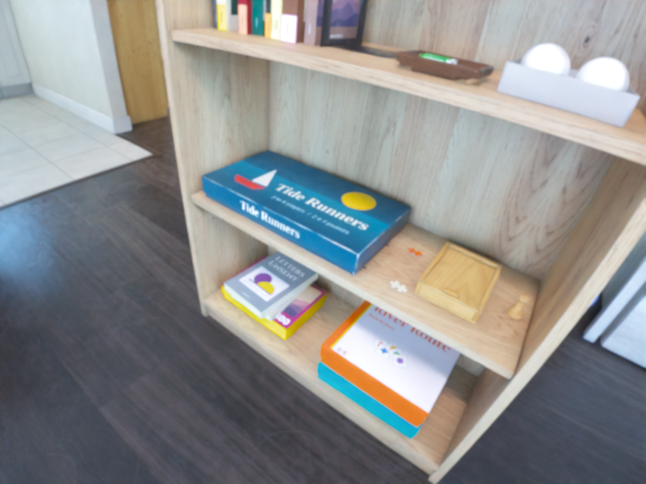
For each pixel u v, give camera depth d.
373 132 0.772
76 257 1.242
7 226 1.345
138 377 0.898
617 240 0.341
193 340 1.012
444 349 0.820
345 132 0.816
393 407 0.741
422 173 0.747
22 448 0.714
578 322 1.212
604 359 1.081
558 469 0.791
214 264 1.014
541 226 0.646
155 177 1.779
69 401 0.820
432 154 0.714
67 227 1.379
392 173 0.791
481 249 0.743
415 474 0.771
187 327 1.047
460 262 0.662
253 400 0.884
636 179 0.361
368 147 0.798
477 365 0.892
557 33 0.497
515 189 0.646
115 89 2.089
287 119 0.901
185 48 0.656
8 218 1.389
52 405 0.805
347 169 0.861
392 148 0.763
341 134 0.825
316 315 1.034
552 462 0.805
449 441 0.763
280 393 0.907
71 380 0.865
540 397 0.954
